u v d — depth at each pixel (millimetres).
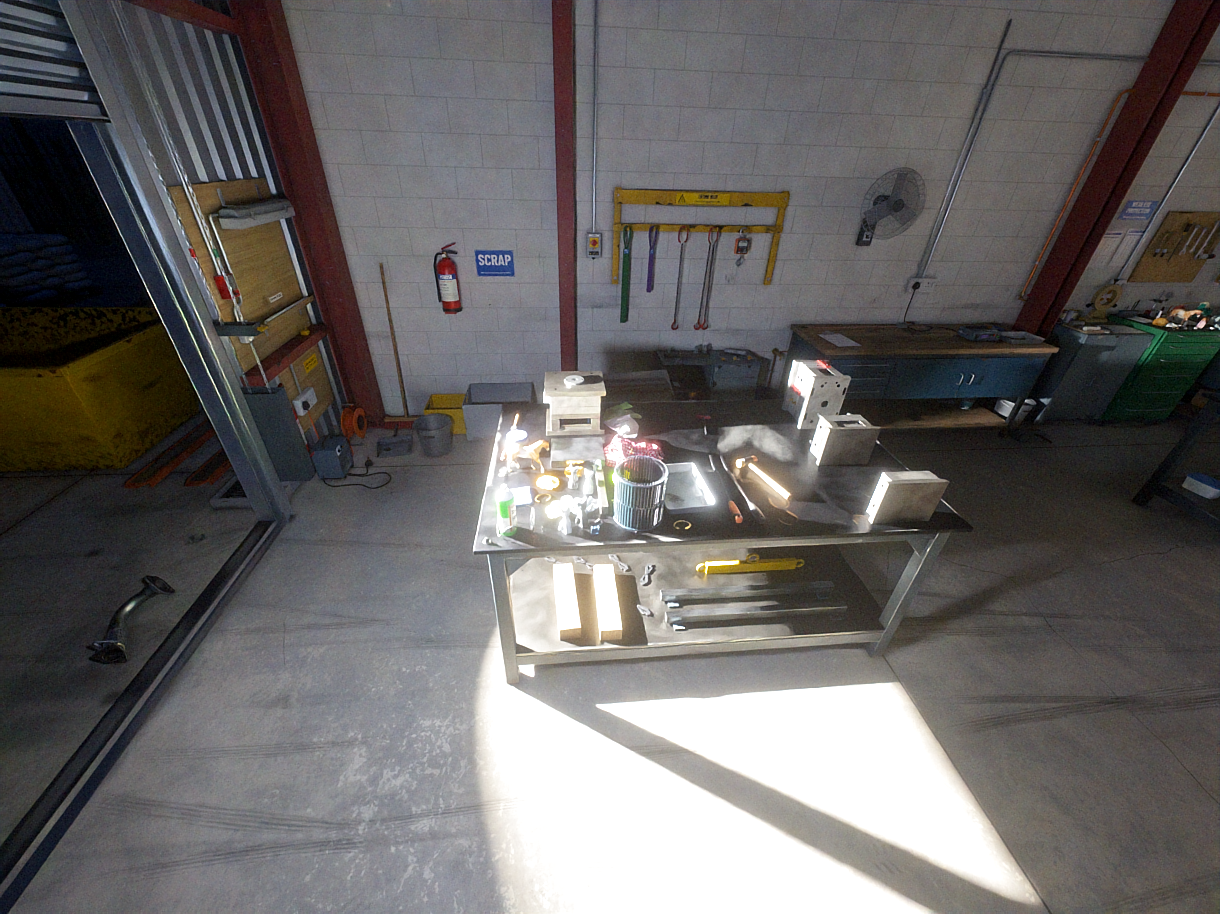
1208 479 3249
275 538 2972
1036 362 3898
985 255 4048
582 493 1986
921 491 1800
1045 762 1977
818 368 2453
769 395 4500
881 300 4180
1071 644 2468
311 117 3132
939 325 4286
